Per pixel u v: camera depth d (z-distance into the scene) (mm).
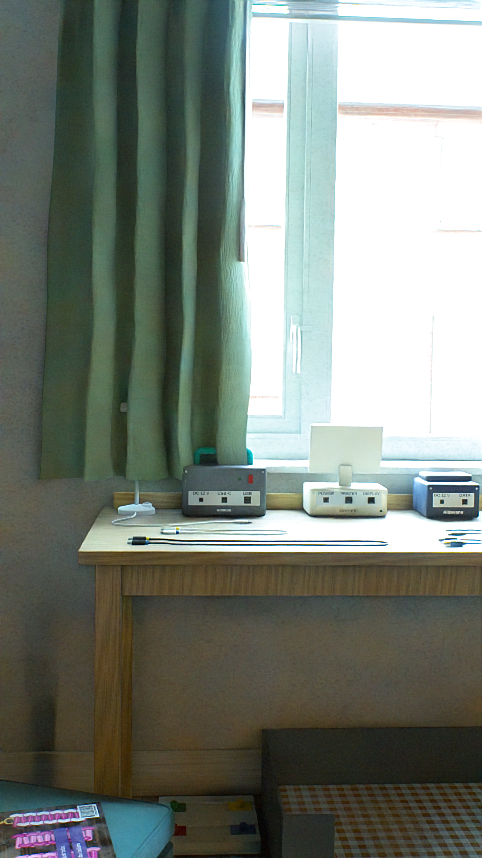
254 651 2485
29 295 2394
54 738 2465
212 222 2363
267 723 2499
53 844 1451
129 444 2288
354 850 2075
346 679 2506
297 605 2485
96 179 2210
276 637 2487
